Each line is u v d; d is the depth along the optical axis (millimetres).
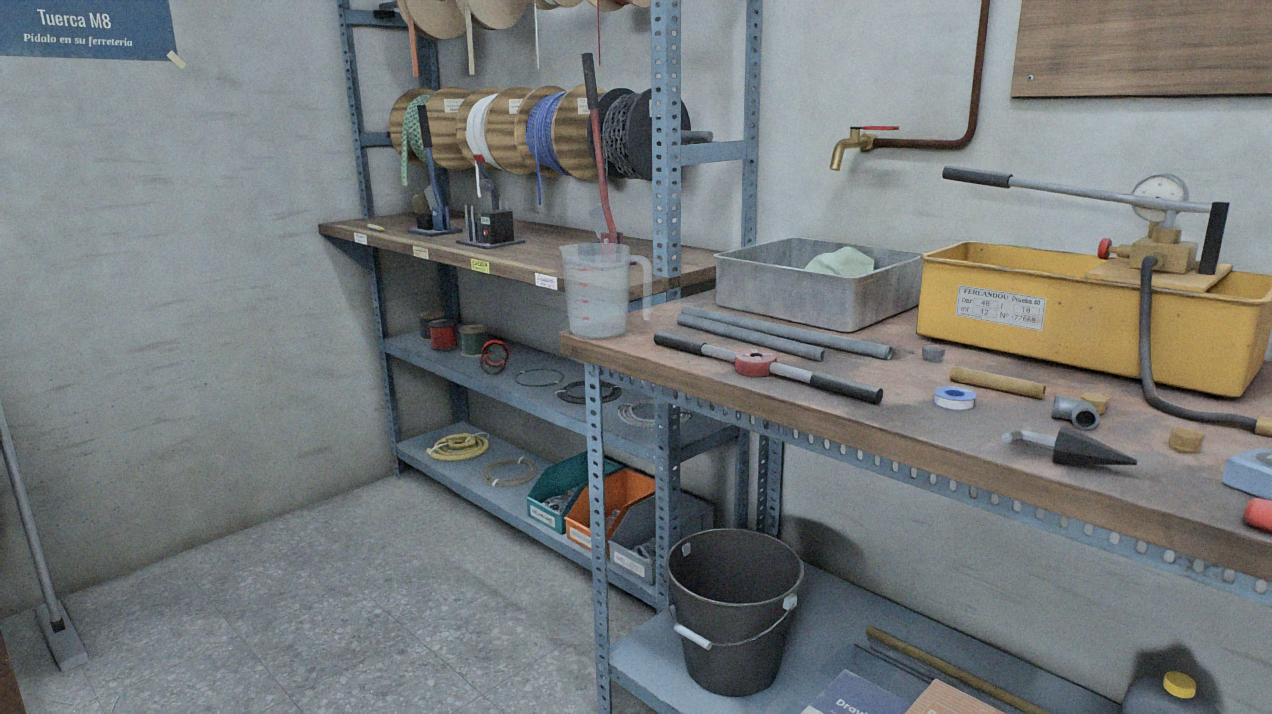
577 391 2119
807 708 1344
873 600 1749
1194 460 870
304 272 2399
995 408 1021
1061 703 1448
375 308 2565
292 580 2170
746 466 1961
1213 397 1041
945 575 1652
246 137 2205
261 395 2382
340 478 2625
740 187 1796
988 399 1051
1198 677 1352
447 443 2641
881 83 1506
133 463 2170
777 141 1699
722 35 1736
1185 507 773
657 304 1602
